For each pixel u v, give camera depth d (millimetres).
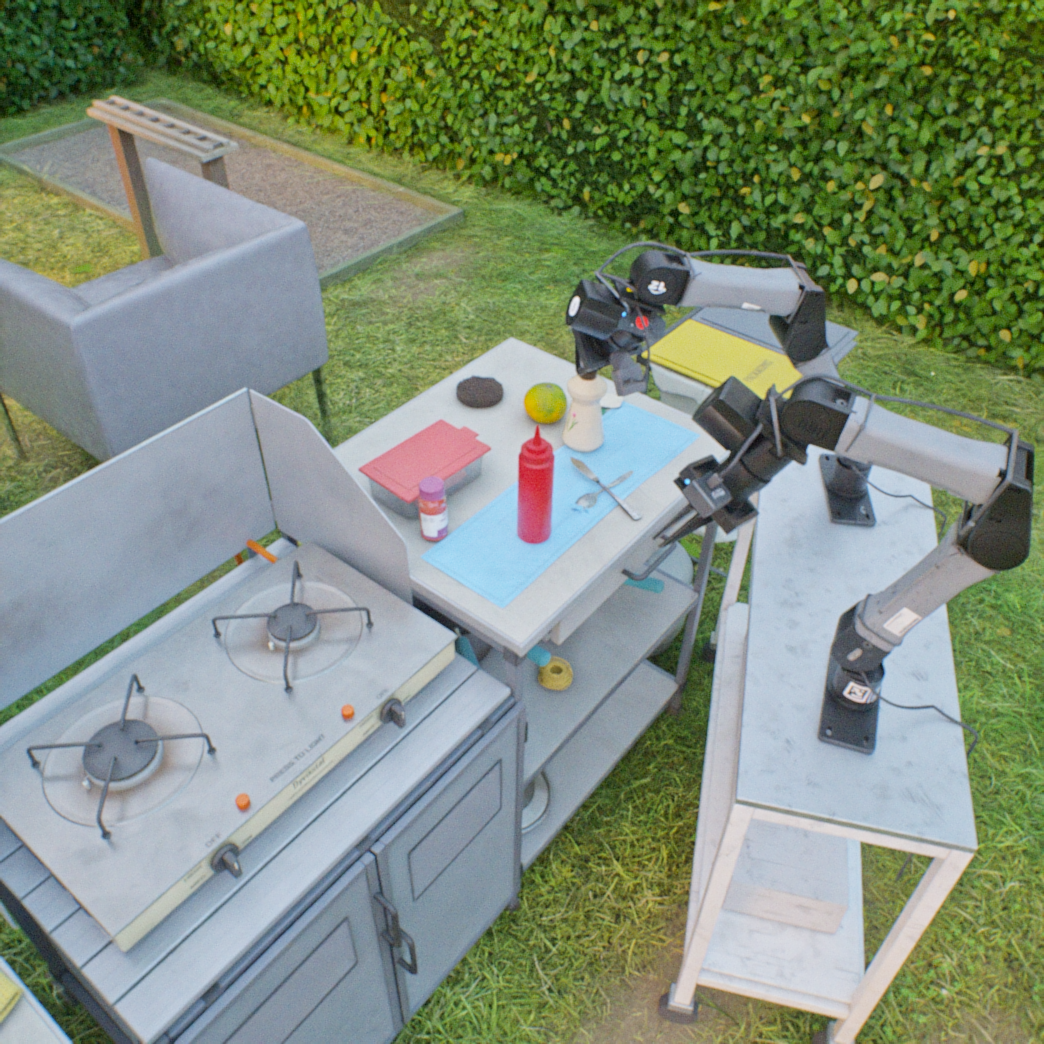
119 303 2170
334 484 1411
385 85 4380
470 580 1421
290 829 1225
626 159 3786
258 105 5106
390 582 1465
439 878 1452
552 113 3857
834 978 1568
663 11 3353
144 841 1125
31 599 1276
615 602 1921
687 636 2038
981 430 3077
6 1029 966
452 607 1391
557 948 1817
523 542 1485
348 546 1485
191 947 1110
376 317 3551
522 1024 1712
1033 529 2733
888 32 2909
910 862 1961
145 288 2216
